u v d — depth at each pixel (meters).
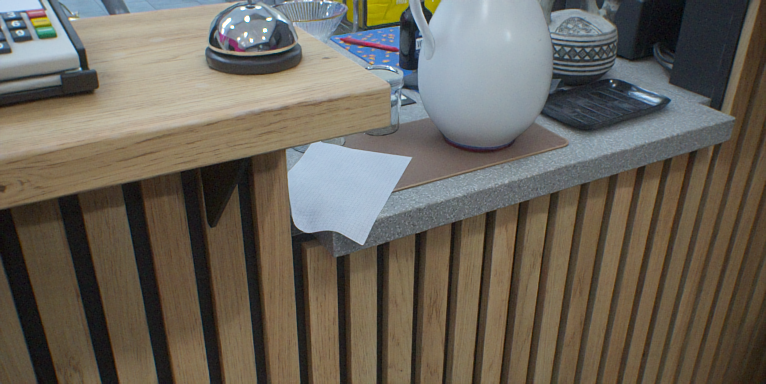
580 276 1.173
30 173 0.485
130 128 0.511
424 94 0.984
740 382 1.657
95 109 0.541
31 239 0.695
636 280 1.261
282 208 0.823
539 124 1.107
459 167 0.969
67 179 0.499
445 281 1.016
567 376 1.282
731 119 1.131
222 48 0.608
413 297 1.023
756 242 1.413
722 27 1.155
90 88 0.560
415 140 1.045
